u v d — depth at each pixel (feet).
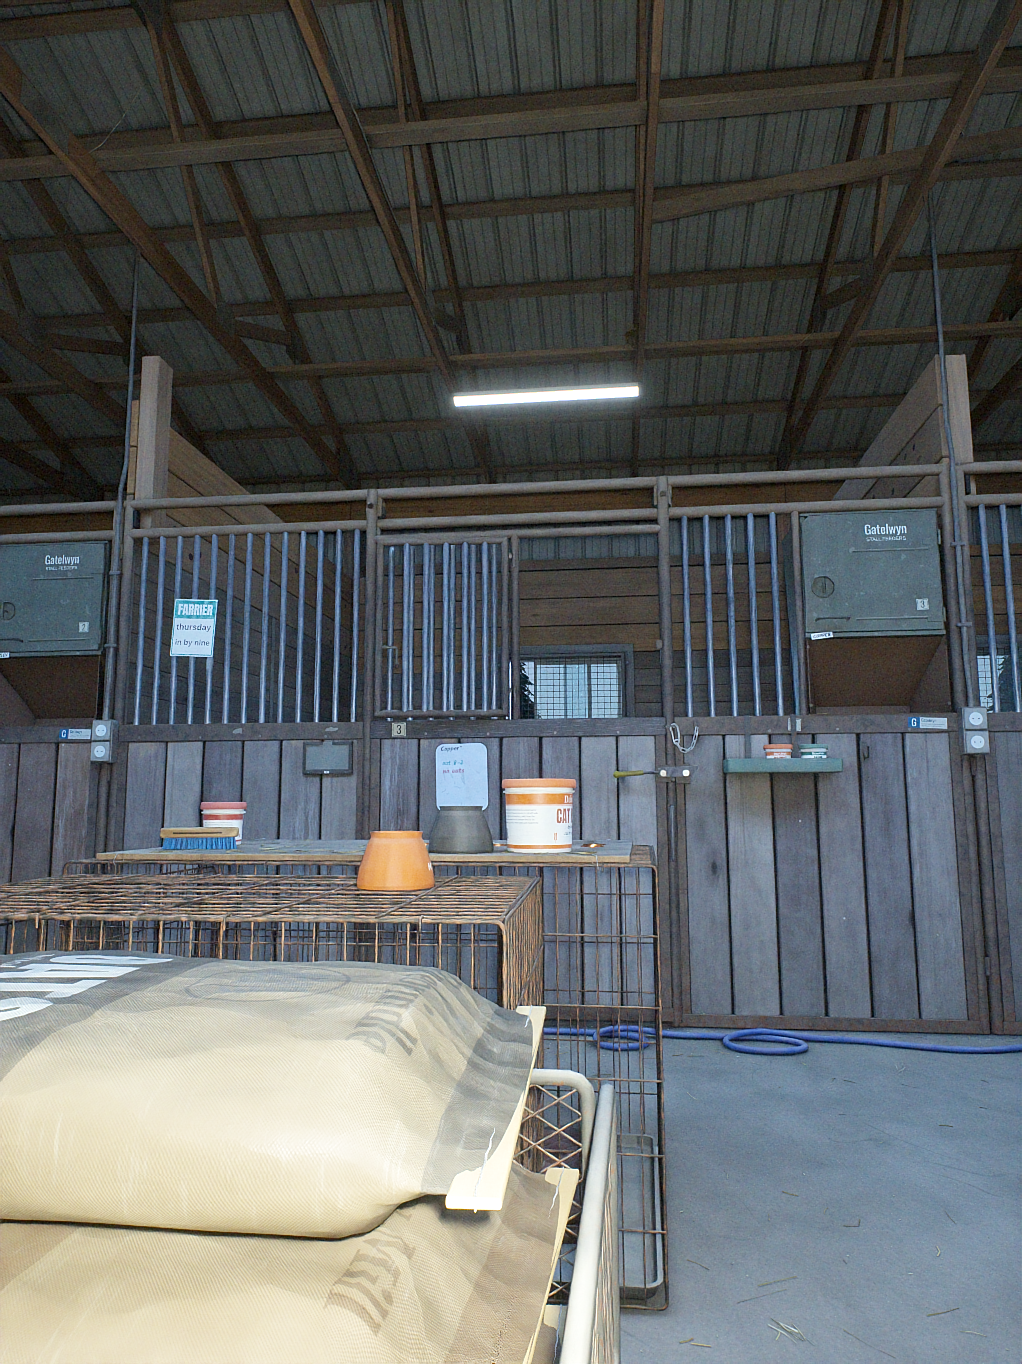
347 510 25.617
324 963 2.693
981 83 11.109
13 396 23.303
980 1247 5.959
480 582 24.880
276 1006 2.104
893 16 14.596
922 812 11.784
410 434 24.801
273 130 17.106
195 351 22.339
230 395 23.677
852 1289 5.454
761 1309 5.243
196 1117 1.701
